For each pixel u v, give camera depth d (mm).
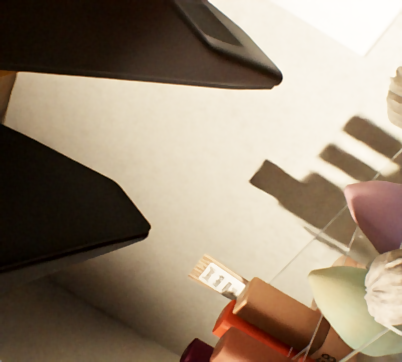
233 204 705
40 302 914
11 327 891
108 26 101
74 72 105
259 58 142
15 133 159
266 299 498
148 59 113
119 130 695
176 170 703
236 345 478
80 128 714
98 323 924
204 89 622
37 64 97
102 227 155
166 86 636
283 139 627
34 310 907
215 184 696
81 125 710
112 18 100
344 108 582
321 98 583
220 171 682
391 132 580
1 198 145
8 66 95
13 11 87
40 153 159
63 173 159
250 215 707
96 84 665
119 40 105
